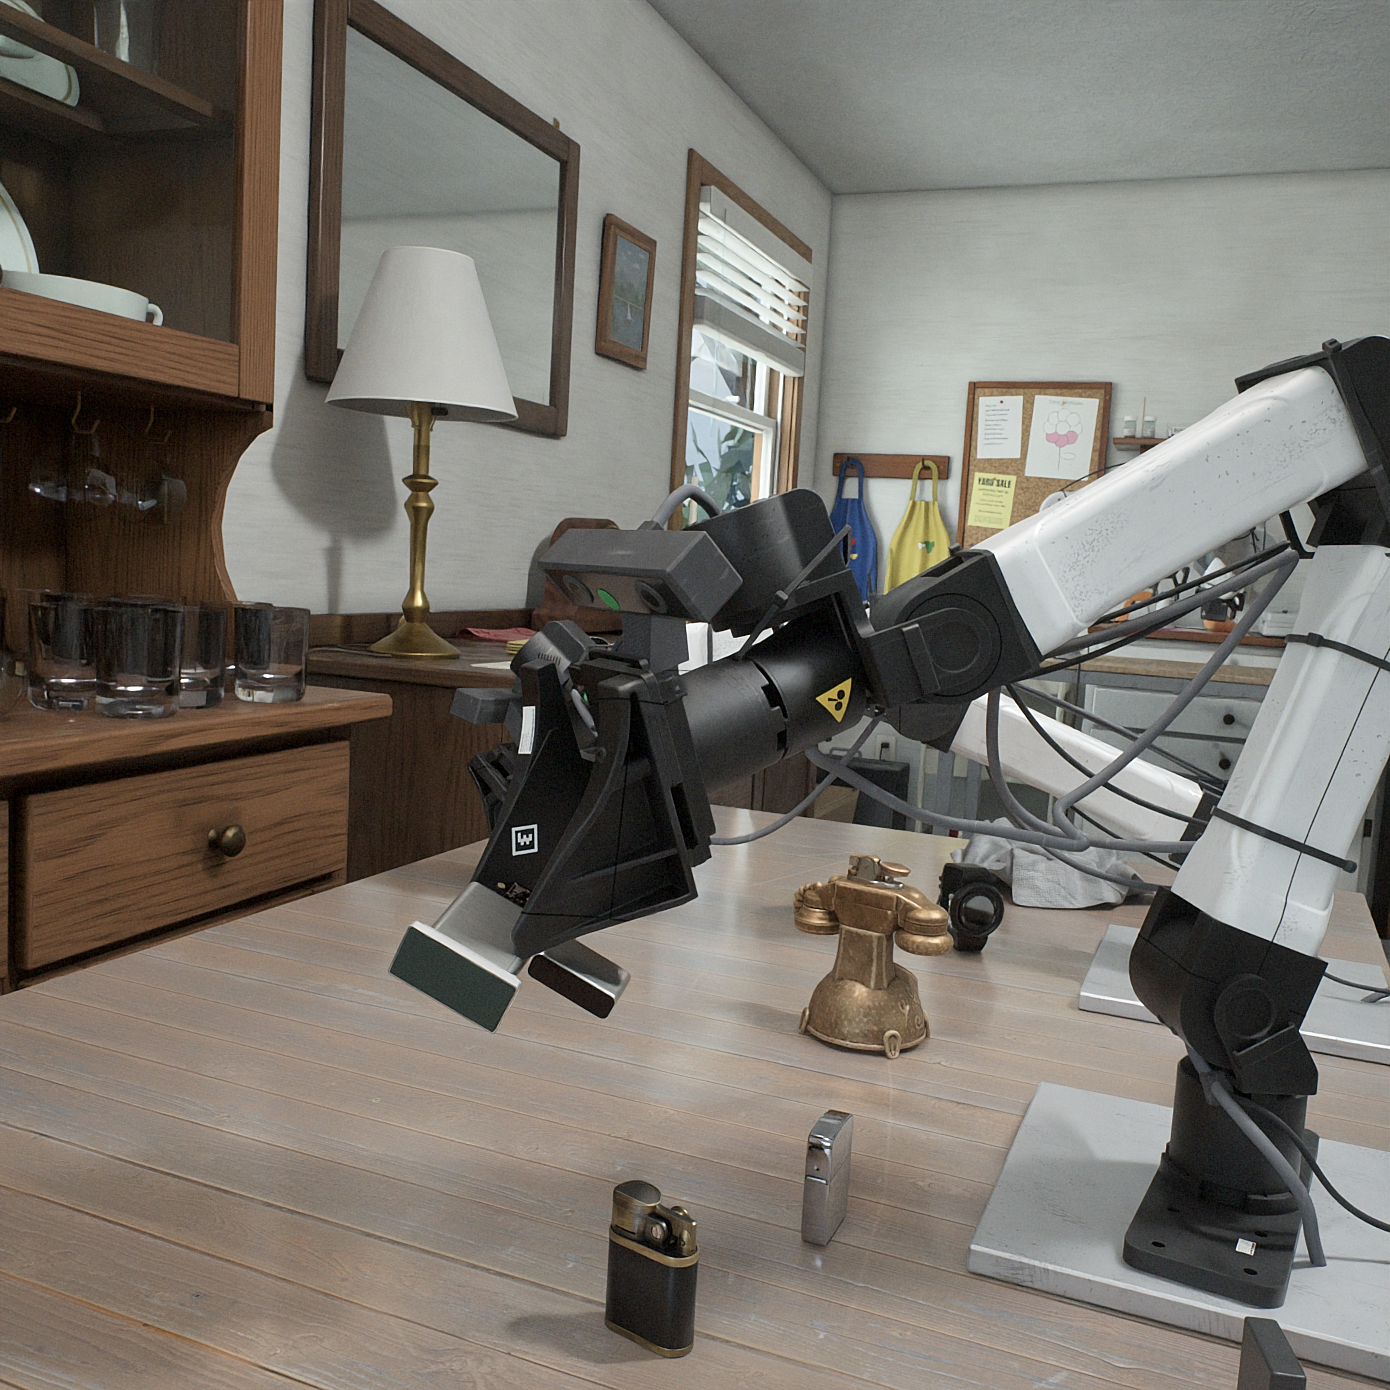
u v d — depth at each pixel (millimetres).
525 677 611
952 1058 891
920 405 4407
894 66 3289
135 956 1005
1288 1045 623
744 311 3659
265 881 1331
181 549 1512
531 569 2720
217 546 1501
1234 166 3915
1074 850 705
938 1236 651
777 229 3915
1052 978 1082
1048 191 4207
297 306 1970
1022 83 3353
